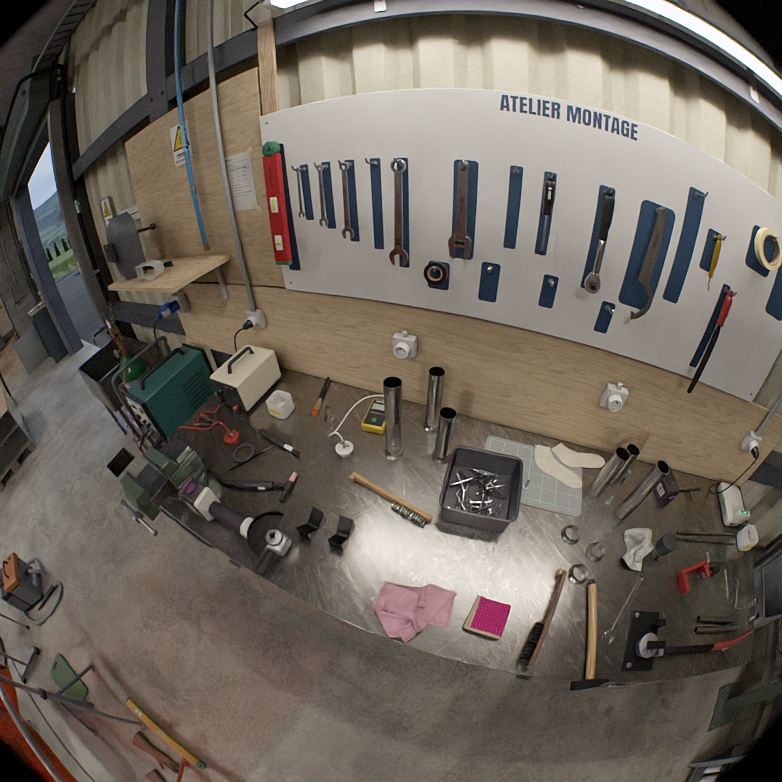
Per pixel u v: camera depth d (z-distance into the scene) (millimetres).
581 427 972
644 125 355
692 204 403
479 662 559
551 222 625
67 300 6383
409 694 1054
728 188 310
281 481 983
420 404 1219
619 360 770
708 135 307
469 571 745
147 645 1103
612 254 597
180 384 1427
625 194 491
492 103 490
